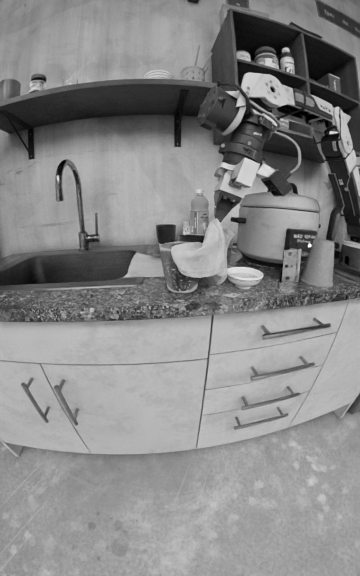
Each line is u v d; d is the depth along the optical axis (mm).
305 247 473
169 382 461
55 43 493
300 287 395
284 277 427
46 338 382
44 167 713
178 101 578
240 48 544
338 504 389
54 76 562
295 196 455
